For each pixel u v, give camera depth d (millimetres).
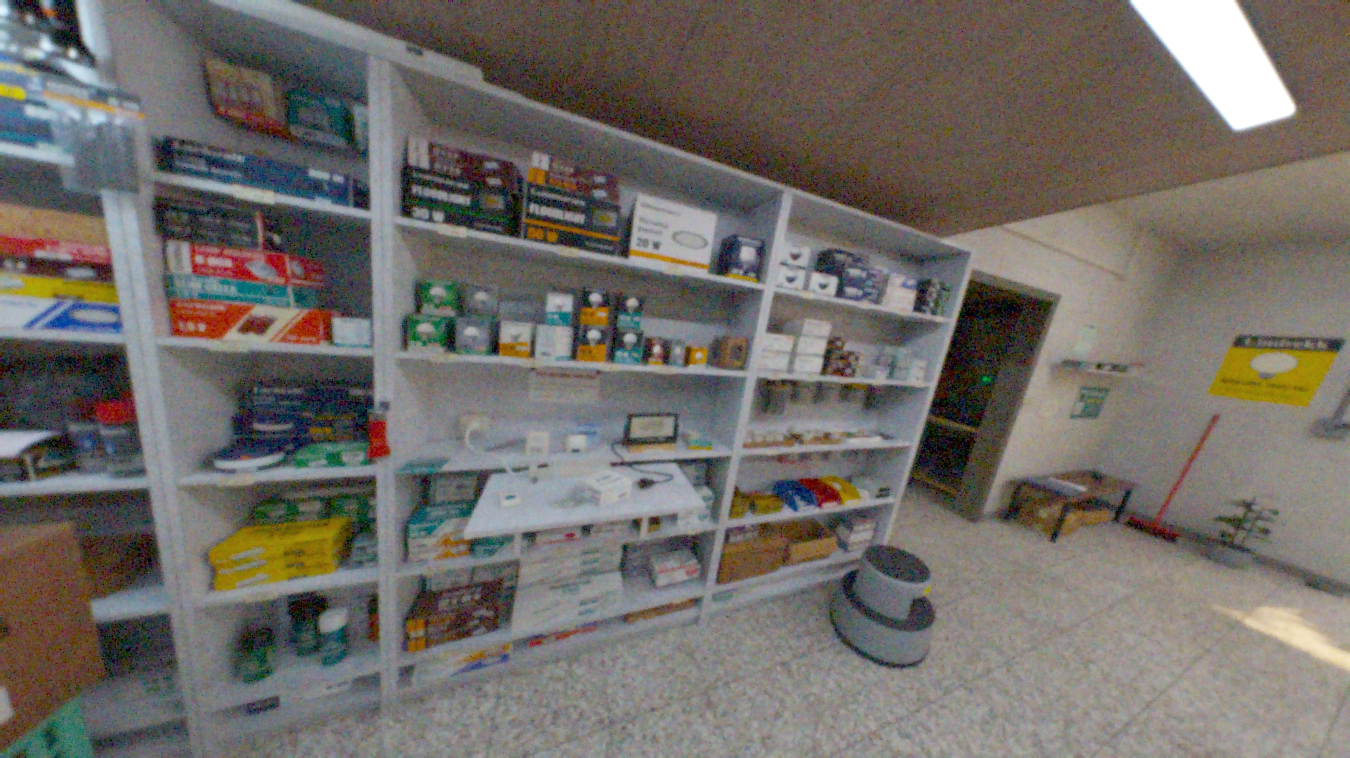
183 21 644
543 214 881
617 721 1052
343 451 843
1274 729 1250
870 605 1388
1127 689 1347
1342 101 688
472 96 777
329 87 802
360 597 1049
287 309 737
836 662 1327
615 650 1279
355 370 965
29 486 647
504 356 925
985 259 1915
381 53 682
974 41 645
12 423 724
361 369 970
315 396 871
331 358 939
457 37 770
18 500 789
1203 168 948
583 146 948
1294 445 2366
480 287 925
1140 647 1565
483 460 968
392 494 877
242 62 745
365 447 878
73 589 634
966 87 756
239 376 840
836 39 673
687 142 1098
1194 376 2763
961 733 1123
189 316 688
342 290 914
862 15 619
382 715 1003
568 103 965
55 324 622
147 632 931
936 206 1367
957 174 1115
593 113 999
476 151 951
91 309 634
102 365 756
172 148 632
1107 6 559
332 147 827
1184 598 1959
